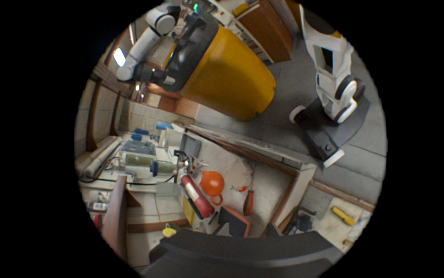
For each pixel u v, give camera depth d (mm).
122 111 1672
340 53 148
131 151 891
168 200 689
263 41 967
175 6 168
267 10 586
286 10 756
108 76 612
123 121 1745
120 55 695
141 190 620
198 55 640
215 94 992
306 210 342
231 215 279
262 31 816
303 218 471
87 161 416
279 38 834
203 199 394
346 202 361
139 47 240
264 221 234
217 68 769
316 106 748
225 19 1151
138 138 1491
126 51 810
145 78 351
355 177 537
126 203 426
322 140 679
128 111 1769
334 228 363
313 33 196
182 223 513
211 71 771
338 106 368
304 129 801
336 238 330
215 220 367
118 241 170
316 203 491
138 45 232
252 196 262
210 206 365
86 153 561
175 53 668
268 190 247
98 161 504
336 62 185
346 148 635
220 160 399
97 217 196
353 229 276
